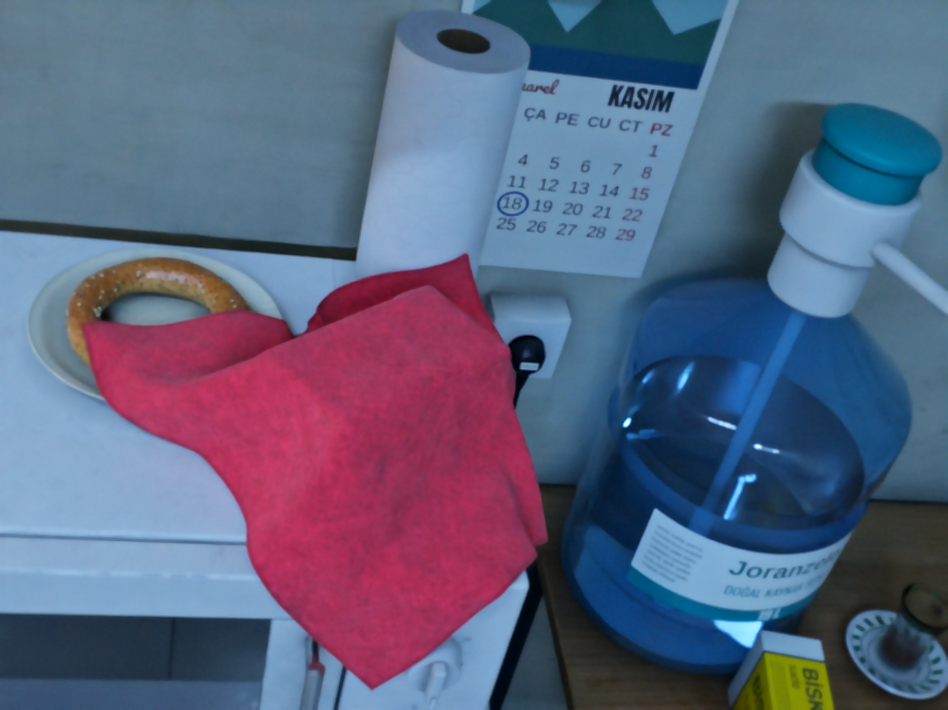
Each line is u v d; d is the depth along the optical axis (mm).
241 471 829
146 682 849
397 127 928
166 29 1023
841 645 1317
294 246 1181
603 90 1103
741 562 1112
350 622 806
